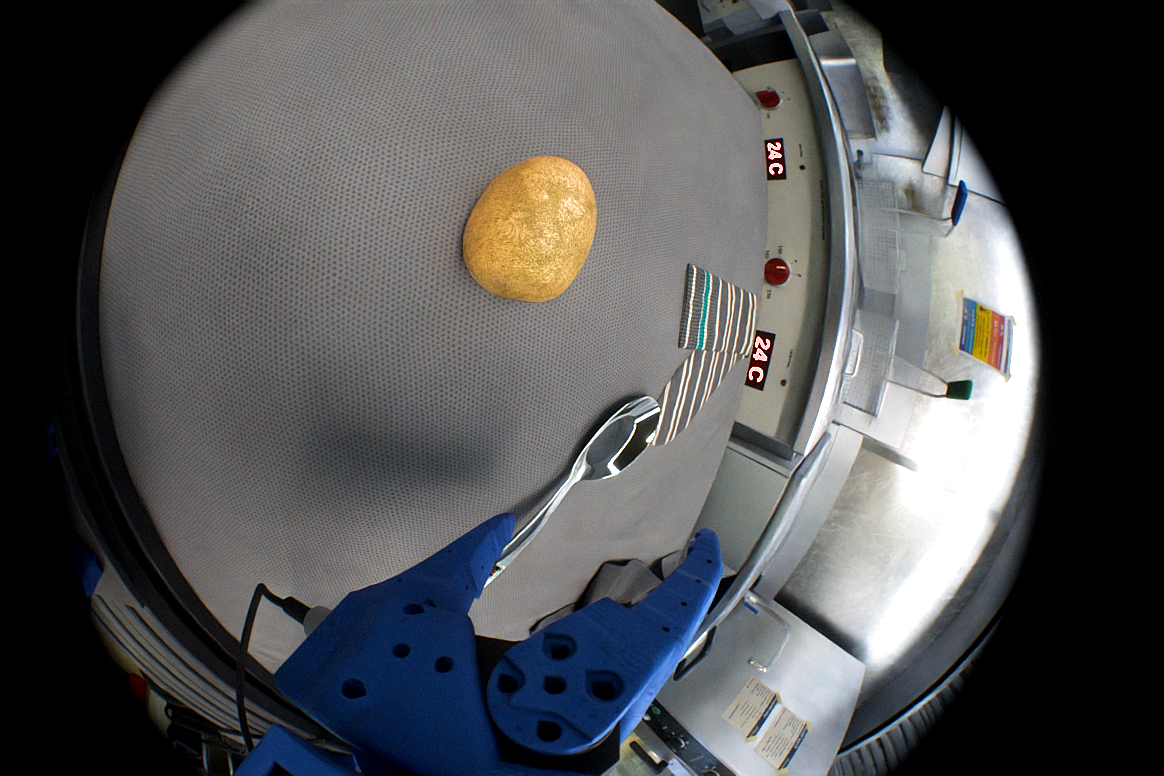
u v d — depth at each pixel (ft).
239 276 0.185
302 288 0.236
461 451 0.412
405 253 0.286
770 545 1.246
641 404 0.553
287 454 0.279
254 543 0.268
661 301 0.518
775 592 2.652
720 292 0.605
